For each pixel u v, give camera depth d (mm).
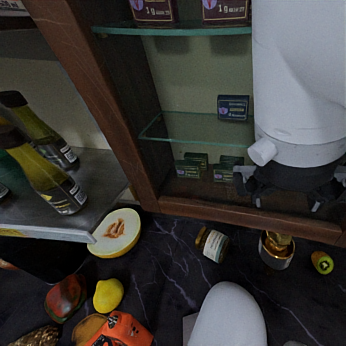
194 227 704
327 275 582
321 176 162
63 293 528
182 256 630
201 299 546
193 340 260
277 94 108
